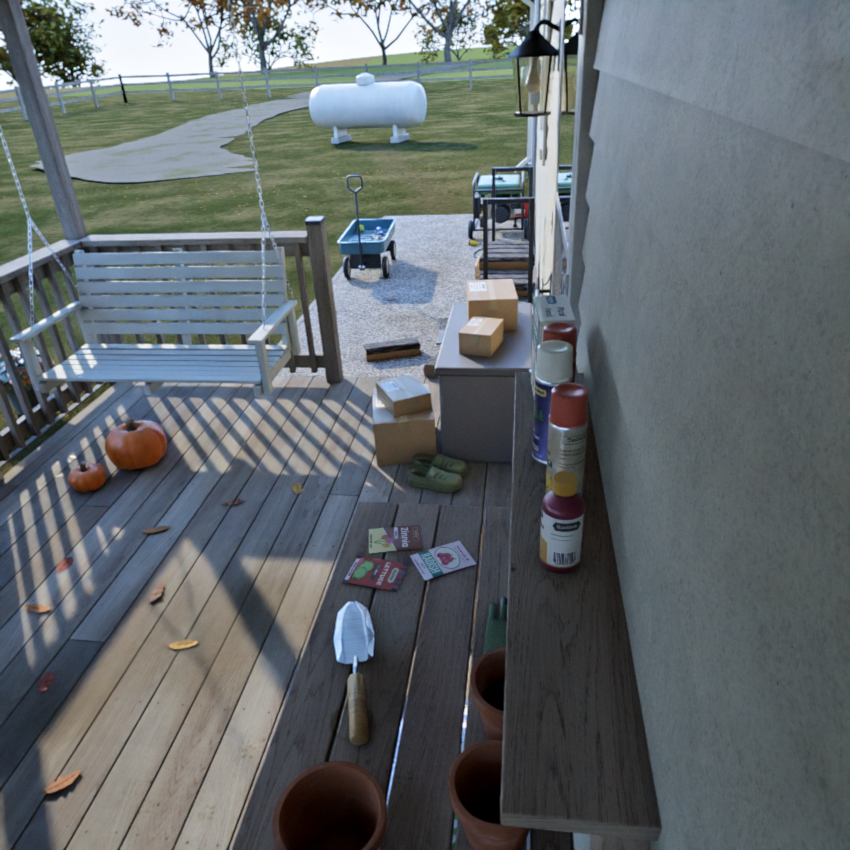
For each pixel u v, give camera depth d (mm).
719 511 417
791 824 313
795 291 318
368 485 3205
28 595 2651
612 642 742
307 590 2597
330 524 2954
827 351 281
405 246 7083
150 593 2626
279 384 4246
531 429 1160
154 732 2078
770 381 334
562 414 881
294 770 993
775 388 327
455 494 3105
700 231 484
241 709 2136
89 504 3183
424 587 1319
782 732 331
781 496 335
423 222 8024
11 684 2269
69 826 1833
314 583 2629
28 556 2865
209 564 2759
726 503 407
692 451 483
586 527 919
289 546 2835
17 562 2833
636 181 753
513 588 823
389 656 1171
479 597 1286
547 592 815
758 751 354
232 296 3646
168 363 3562
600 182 1148
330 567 2706
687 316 535
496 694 1018
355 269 6423
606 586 818
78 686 2248
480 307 3403
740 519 383
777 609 325
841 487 257
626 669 709
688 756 489
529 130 10108
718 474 426
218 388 4240
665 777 571
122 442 3320
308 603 2535
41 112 3650
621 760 620
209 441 3653
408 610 1265
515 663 724
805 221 316
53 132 3744
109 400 4167
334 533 2897
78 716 2143
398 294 5699
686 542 511
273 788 970
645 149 723
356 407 3918
